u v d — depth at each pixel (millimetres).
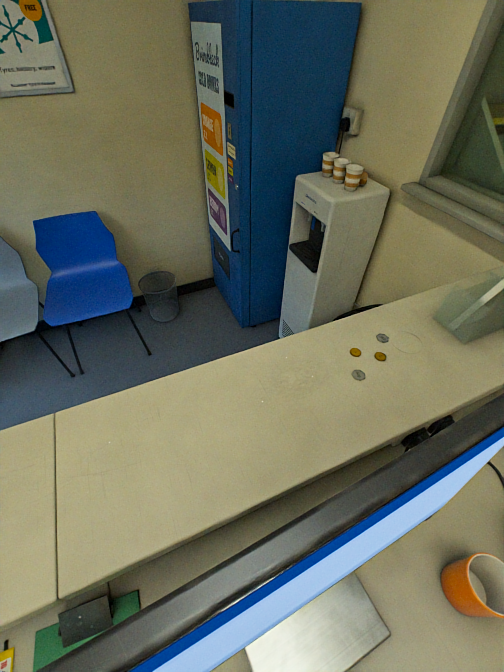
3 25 1222
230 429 523
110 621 497
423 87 1076
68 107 1473
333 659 465
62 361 1856
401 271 1409
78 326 2244
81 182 1703
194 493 454
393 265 1443
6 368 1978
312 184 1315
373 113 1297
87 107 1501
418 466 243
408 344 658
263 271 1880
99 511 436
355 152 1452
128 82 1500
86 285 1853
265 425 529
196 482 464
